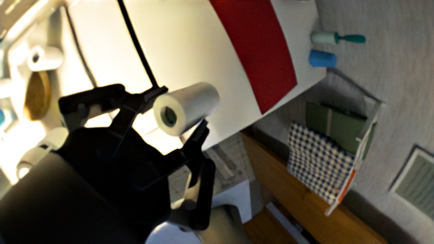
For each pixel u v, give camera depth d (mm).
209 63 351
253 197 2248
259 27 361
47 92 193
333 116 543
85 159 65
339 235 596
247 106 434
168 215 77
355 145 467
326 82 598
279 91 460
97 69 260
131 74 294
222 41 342
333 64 397
